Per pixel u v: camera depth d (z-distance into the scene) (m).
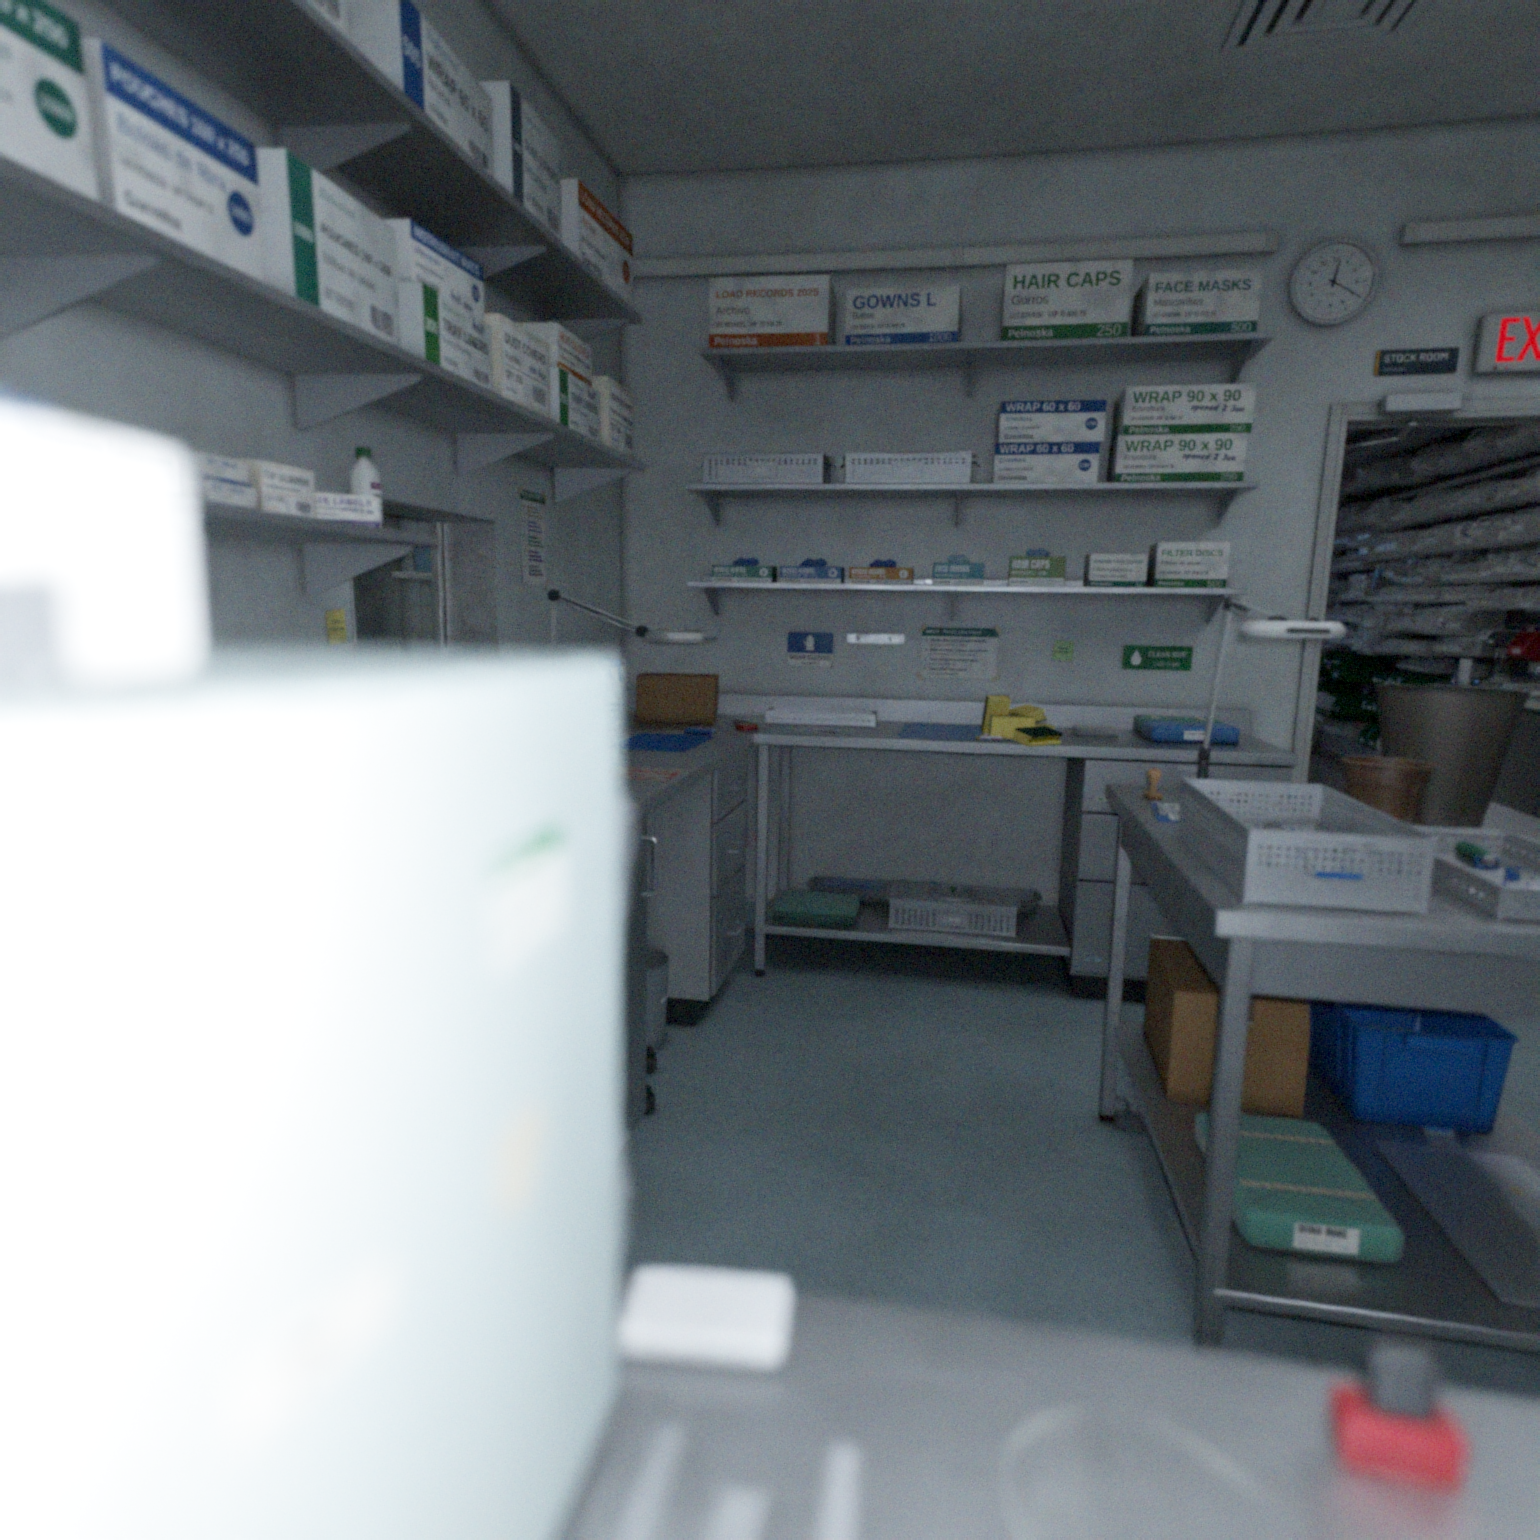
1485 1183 2.126
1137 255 3.937
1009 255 4.008
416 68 2.129
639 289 4.296
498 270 2.865
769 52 3.297
